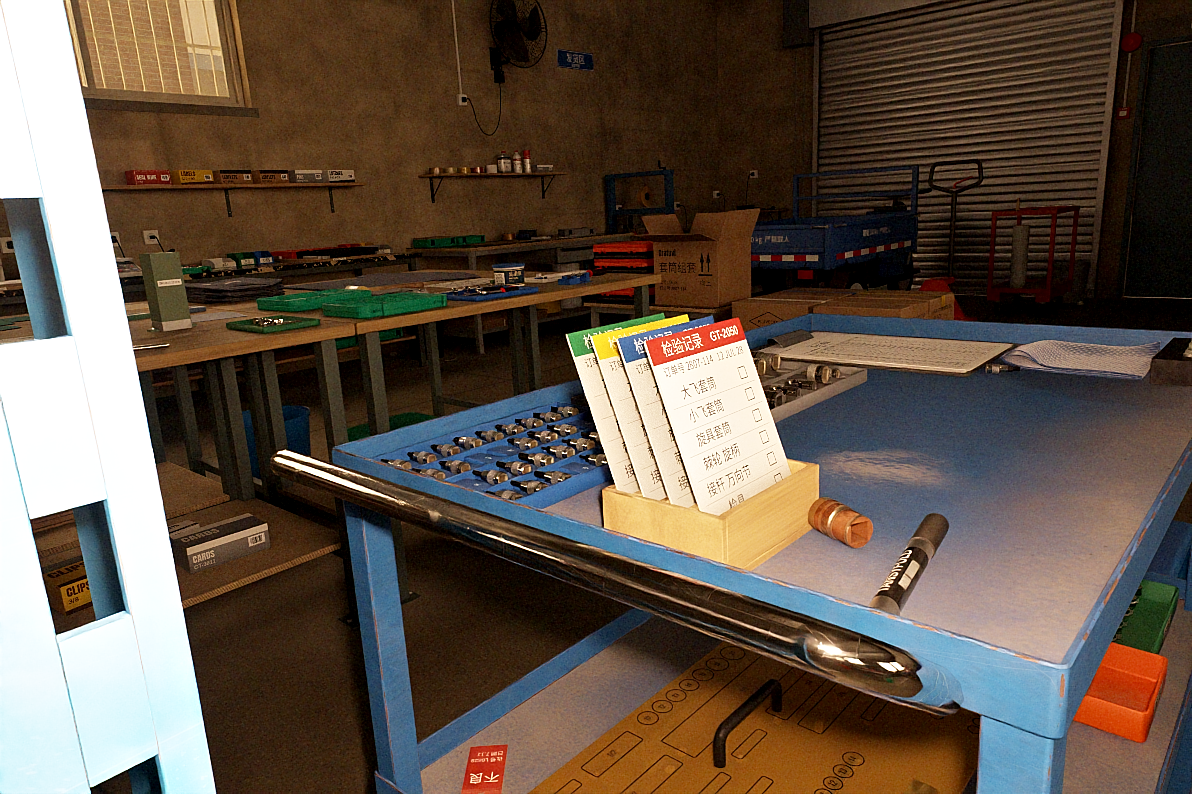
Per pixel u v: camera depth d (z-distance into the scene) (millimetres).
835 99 8408
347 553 2125
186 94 5222
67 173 129
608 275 2989
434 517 470
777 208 9134
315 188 5799
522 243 6261
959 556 506
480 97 6799
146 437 142
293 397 4969
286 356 5139
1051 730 343
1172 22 6523
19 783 134
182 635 151
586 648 1010
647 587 366
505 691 911
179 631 150
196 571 2011
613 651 1029
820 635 315
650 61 8376
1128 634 1006
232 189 5281
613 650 1032
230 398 2438
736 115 9234
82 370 134
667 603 359
